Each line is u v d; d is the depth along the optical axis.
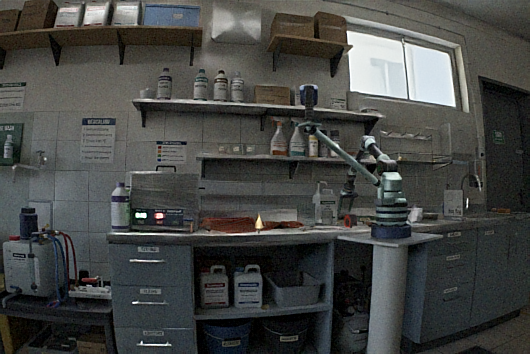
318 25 2.103
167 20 1.864
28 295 1.454
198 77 1.962
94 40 1.893
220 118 2.140
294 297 1.626
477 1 2.421
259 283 1.622
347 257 2.286
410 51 2.688
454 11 2.659
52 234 1.593
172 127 2.064
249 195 2.119
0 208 1.749
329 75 2.349
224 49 2.180
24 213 1.575
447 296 1.788
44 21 1.671
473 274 1.849
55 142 1.873
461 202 1.934
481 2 2.422
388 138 2.424
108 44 1.981
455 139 2.439
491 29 2.824
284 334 1.610
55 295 1.541
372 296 1.310
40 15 1.664
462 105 2.756
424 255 1.783
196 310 1.542
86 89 1.946
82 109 1.934
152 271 1.418
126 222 1.419
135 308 1.385
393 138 2.435
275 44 2.126
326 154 2.163
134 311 1.382
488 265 1.888
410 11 2.593
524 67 2.978
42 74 1.871
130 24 1.847
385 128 2.424
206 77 1.982
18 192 1.792
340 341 1.730
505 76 2.860
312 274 1.898
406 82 2.639
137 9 1.864
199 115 2.110
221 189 2.079
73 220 1.874
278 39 2.048
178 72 2.098
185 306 1.441
